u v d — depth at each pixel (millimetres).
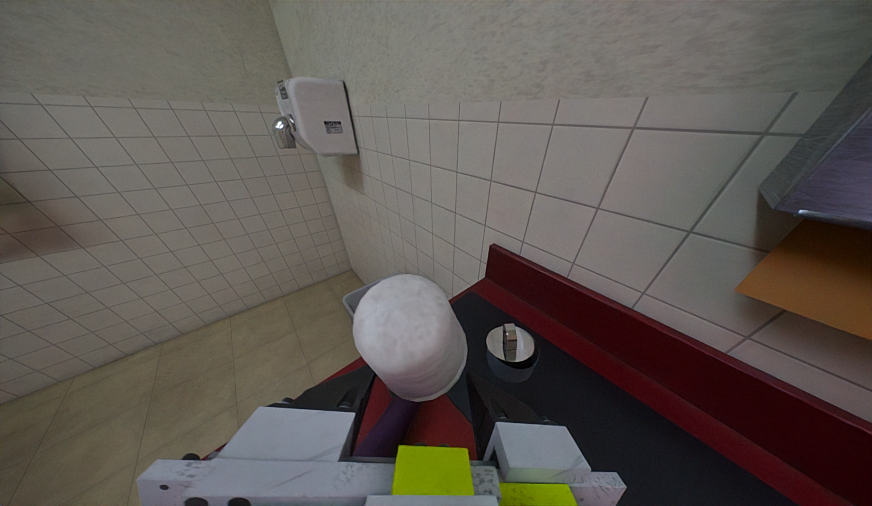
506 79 357
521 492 91
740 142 215
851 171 132
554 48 295
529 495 91
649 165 270
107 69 822
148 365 1156
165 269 1153
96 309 1054
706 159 235
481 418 130
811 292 183
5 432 903
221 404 1013
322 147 789
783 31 180
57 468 819
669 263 291
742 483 246
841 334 214
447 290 777
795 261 186
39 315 954
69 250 934
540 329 423
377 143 751
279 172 1300
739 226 236
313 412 96
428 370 97
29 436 895
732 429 291
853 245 166
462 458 82
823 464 241
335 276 1839
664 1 217
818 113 182
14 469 813
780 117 195
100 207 940
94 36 781
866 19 157
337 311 1513
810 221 174
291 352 1244
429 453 81
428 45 444
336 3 622
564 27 280
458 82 425
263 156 1222
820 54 173
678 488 241
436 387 132
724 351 283
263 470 74
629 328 340
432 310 92
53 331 997
